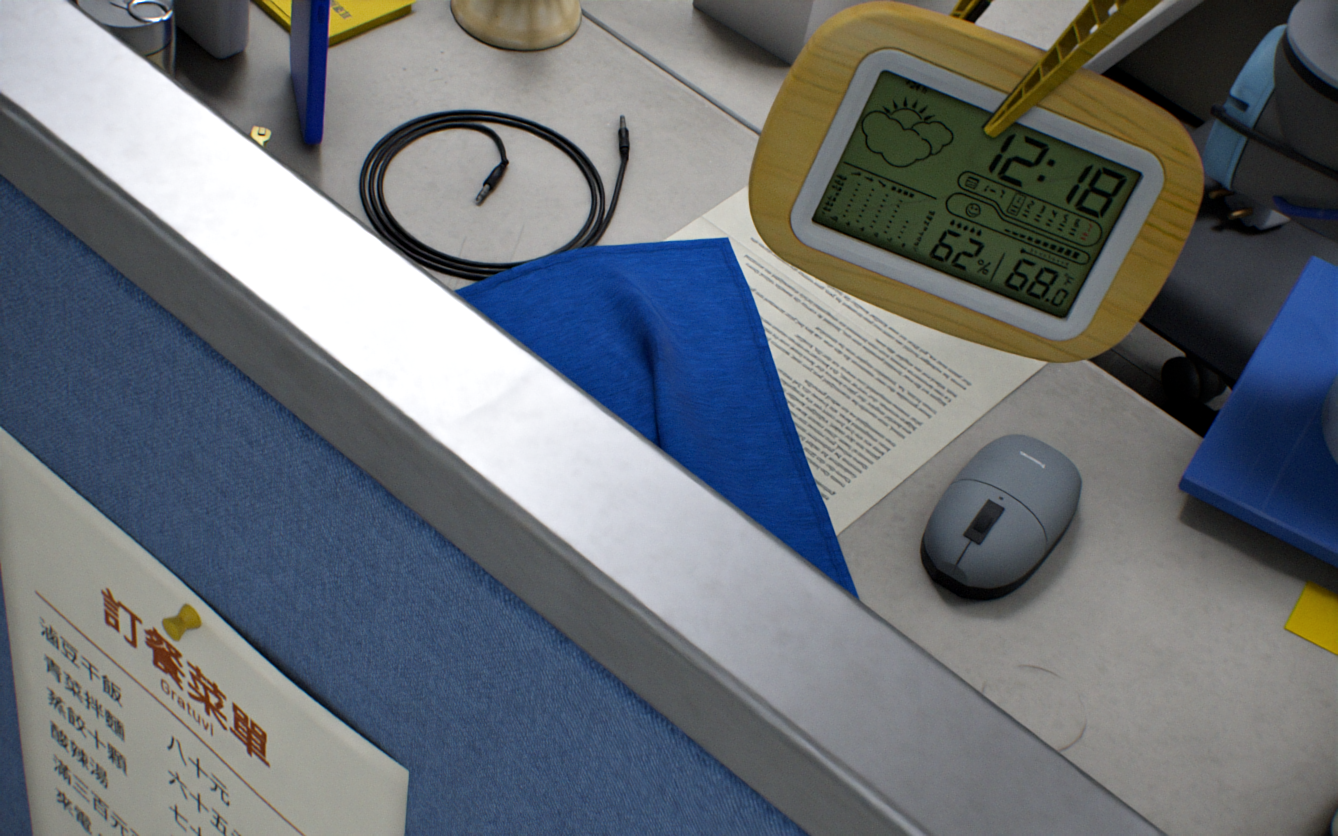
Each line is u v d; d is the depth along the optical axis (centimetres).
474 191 139.7
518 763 69.6
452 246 136.3
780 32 151.2
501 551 64.0
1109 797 59.4
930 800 58.5
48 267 74.1
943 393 133.9
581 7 153.0
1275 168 123.2
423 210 138.0
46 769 95.9
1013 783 59.2
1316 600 127.5
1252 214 190.8
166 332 71.1
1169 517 130.1
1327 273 142.2
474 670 68.6
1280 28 124.6
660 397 128.5
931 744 59.7
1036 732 118.8
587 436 65.0
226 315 67.7
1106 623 124.3
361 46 147.2
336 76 144.9
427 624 69.2
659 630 61.1
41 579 86.7
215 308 67.9
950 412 133.0
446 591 67.5
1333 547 127.0
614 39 151.3
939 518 124.1
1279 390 134.7
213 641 79.2
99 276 72.2
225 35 142.4
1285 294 187.2
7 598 89.9
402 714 73.0
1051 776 59.6
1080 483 127.8
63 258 73.2
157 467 75.9
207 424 72.2
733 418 130.1
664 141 145.3
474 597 66.6
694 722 61.8
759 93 149.7
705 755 62.9
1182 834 115.9
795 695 60.1
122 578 81.8
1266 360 136.2
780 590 62.4
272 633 76.3
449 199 139.0
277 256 68.0
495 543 64.0
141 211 68.5
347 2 148.8
